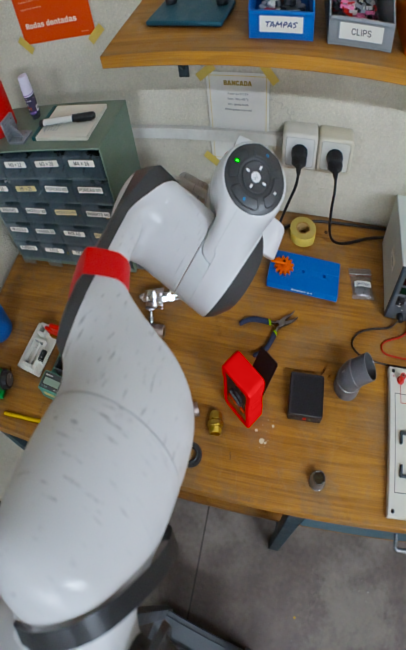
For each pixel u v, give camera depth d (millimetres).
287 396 791
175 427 256
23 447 1139
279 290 915
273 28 504
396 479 662
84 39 797
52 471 201
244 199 387
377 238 946
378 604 1273
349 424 743
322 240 970
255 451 747
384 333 825
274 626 1302
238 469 735
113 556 192
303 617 1301
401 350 800
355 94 741
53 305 983
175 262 428
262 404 790
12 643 198
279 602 1342
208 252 419
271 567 1409
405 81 461
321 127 814
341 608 1292
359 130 799
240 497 709
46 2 734
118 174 820
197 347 872
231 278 430
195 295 441
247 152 390
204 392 820
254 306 903
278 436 754
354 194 931
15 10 757
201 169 1011
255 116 848
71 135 746
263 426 768
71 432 218
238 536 1484
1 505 202
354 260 929
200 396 816
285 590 1360
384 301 849
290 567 1398
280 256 937
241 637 1299
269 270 921
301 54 487
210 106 860
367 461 703
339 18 463
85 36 791
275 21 495
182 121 913
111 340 273
